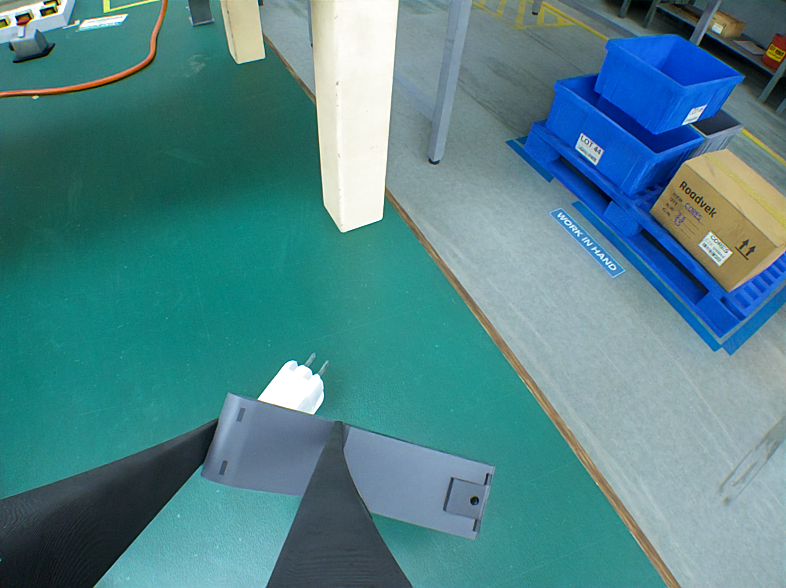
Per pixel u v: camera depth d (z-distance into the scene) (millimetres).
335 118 327
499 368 356
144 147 505
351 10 261
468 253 1429
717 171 1217
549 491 297
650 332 1285
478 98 2056
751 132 2194
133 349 342
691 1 3052
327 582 58
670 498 977
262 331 362
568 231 1526
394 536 274
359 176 384
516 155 1787
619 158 1441
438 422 325
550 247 1474
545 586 258
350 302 386
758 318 1347
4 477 267
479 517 168
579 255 1461
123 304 367
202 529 266
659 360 1225
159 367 334
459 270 1382
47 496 79
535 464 309
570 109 1547
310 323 370
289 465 158
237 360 344
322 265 409
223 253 410
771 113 2417
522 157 1779
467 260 1410
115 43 691
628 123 1666
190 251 409
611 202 1507
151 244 411
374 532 76
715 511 955
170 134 523
